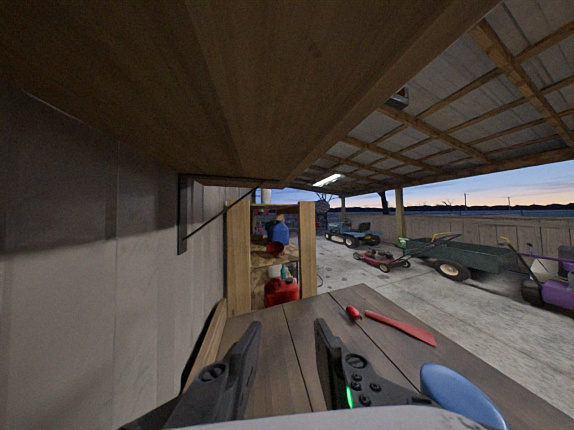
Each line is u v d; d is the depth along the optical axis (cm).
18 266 7.6
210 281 39.5
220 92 7.2
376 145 219.4
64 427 9.4
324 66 6.0
